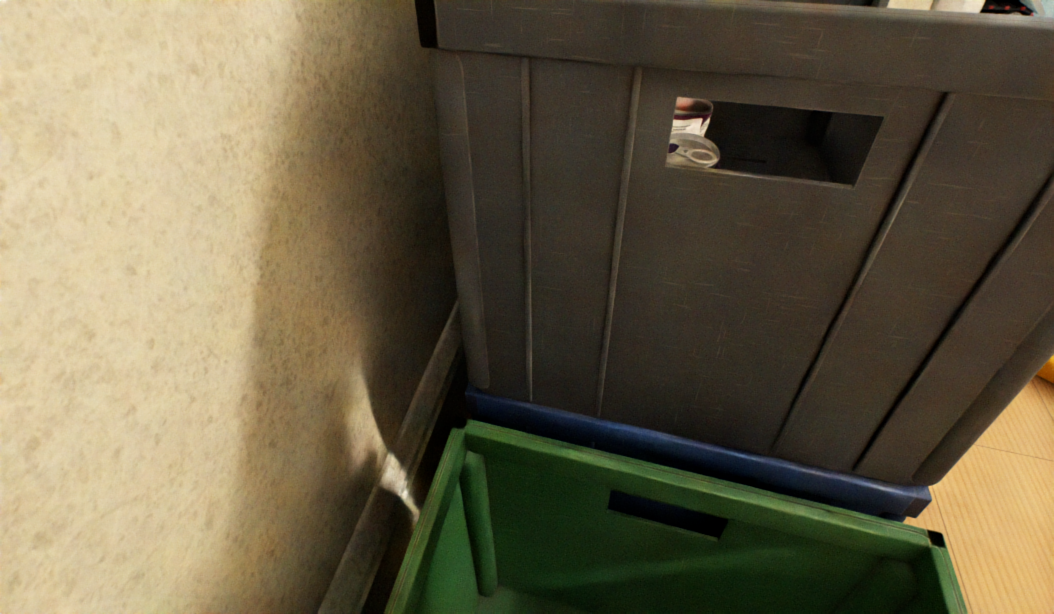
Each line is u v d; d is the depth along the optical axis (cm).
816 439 35.3
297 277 34.5
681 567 44.6
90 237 21.0
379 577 50.6
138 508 24.9
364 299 43.8
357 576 47.1
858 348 29.9
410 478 55.8
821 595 41.3
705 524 44.9
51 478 20.8
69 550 21.9
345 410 43.2
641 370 35.6
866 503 37.3
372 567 49.3
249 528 33.2
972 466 66.8
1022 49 19.6
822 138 65.2
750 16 21.2
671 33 22.3
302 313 35.6
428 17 24.6
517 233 31.3
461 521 44.6
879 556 36.3
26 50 18.0
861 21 20.3
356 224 40.9
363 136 40.2
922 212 24.4
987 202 23.4
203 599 30.0
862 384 31.4
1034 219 23.1
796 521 35.4
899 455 34.2
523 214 30.3
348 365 42.7
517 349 37.6
